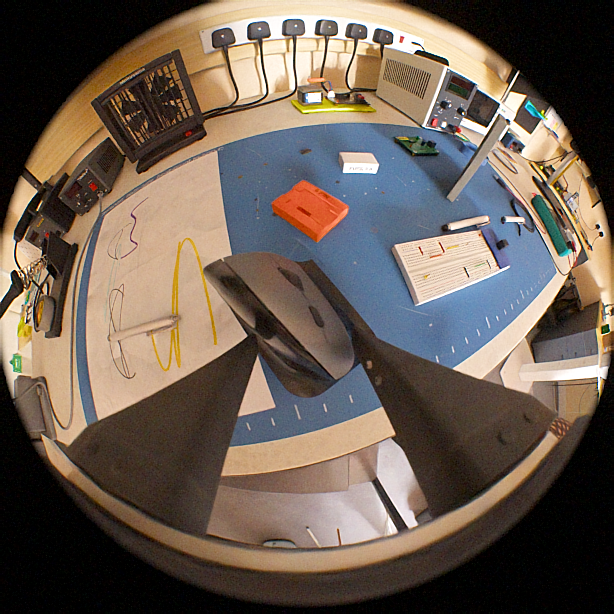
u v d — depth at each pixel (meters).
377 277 0.154
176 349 0.137
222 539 0.110
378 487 0.532
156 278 0.157
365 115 0.259
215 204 0.181
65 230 0.197
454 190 0.167
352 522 0.647
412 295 0.146
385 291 0.150
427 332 0.139
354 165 0.182
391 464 0.785
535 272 0.155
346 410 0.124
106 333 0.140
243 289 0.068
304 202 0.165
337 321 0.108
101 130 0.184
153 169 0.227
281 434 0.120
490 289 0.149
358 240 0.165
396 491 0.713
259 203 0.180
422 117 0.231
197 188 0.192
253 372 0.133
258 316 0.067
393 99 0.265
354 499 0.717
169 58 0.081
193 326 0.143
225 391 0.055
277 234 0.168
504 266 0.144
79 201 0.171
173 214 0.181
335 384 0.131
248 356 0.086
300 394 0.121
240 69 0.235
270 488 0.524
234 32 0.111
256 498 0.726
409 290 0.149
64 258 0.160
